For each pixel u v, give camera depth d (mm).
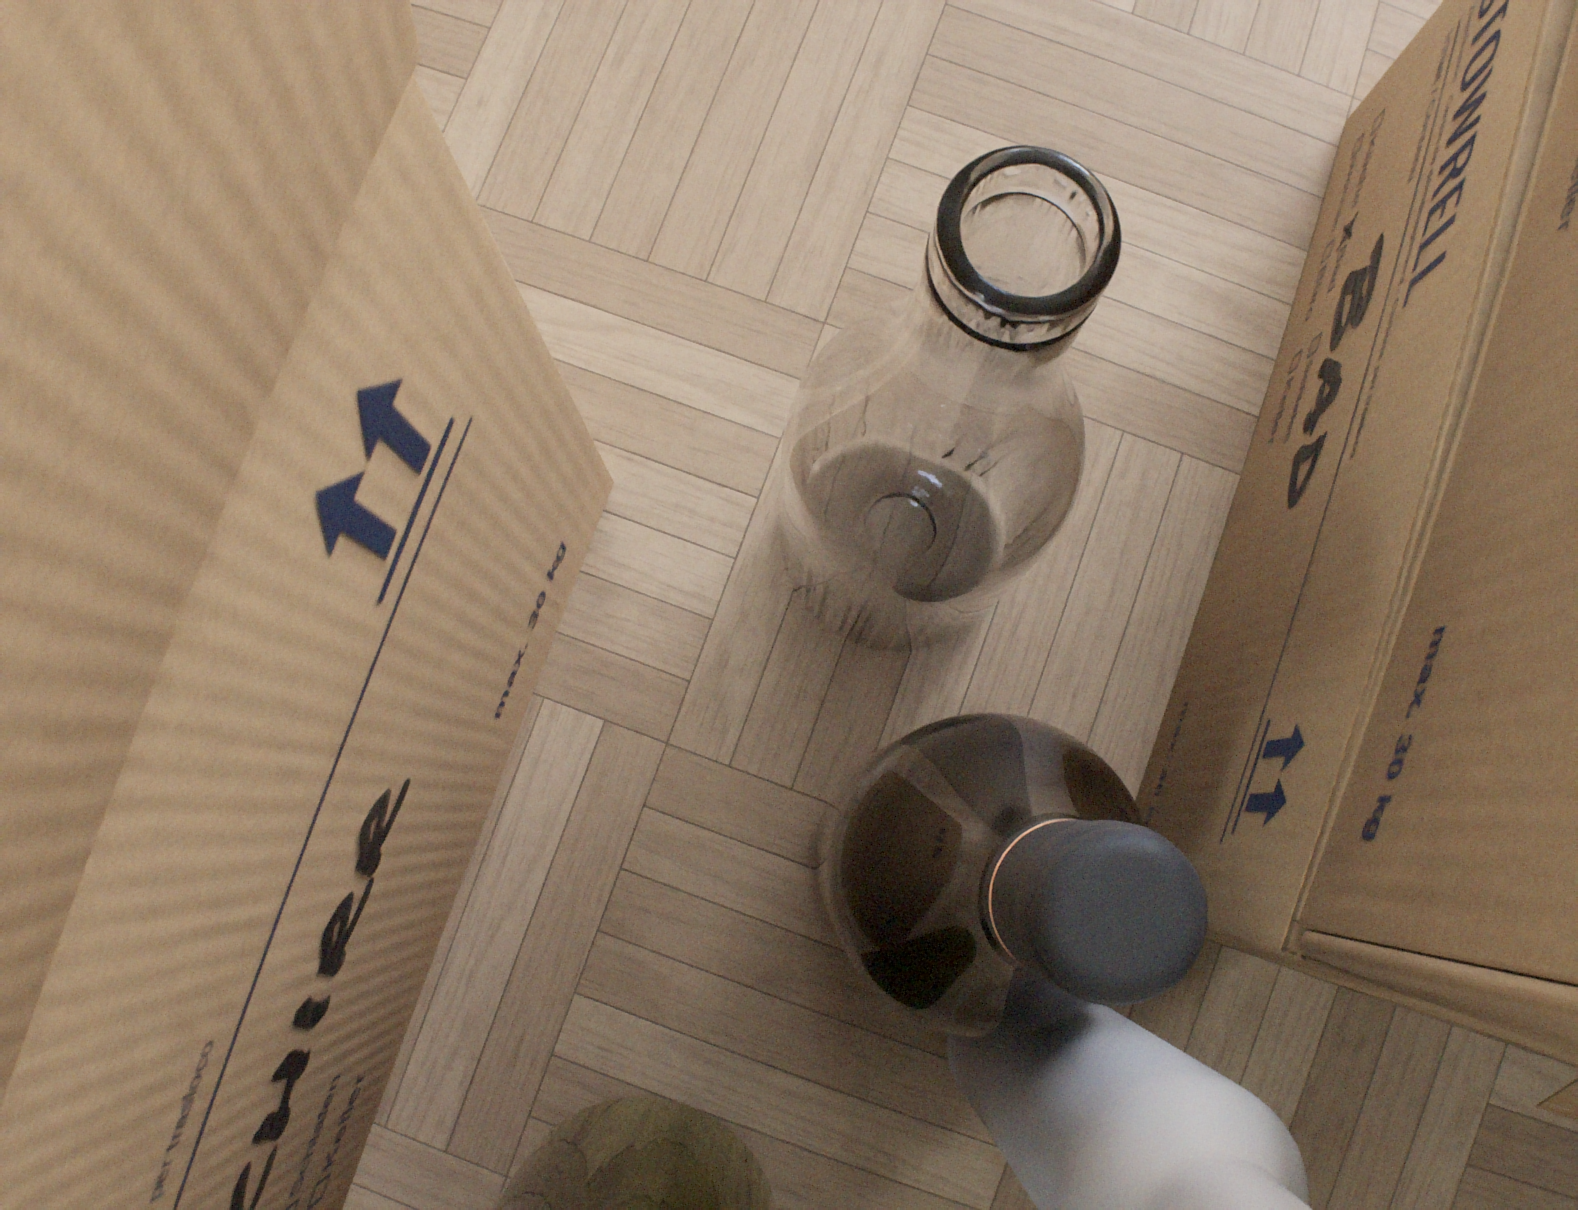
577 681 537
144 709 222
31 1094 224
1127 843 237
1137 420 549
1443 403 352
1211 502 545
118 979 246
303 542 265
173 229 155
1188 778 470
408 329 279
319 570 278
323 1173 461
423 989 523
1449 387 352
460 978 523
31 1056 220
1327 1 572
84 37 118
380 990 456
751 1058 520
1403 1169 513
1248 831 390
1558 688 241
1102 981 234
